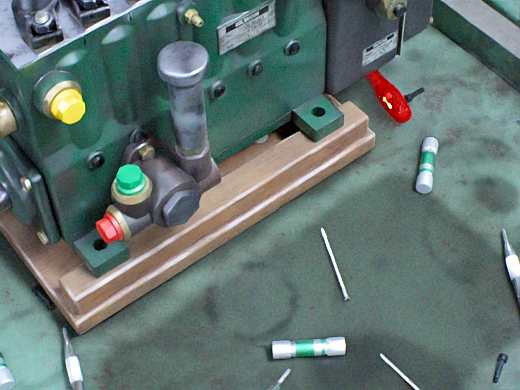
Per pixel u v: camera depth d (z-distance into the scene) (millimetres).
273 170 790
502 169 838
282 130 845
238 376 724
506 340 734
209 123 749
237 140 787
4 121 633
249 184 782
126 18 631
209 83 720
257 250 794
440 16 939
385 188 829
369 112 883
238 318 755
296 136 811
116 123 688
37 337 749
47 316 761
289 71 772
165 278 771
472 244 790
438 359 727
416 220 807
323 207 819
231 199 773
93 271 728
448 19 931
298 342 726
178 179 694
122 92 667
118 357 737
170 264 765
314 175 817
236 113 763
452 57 925
